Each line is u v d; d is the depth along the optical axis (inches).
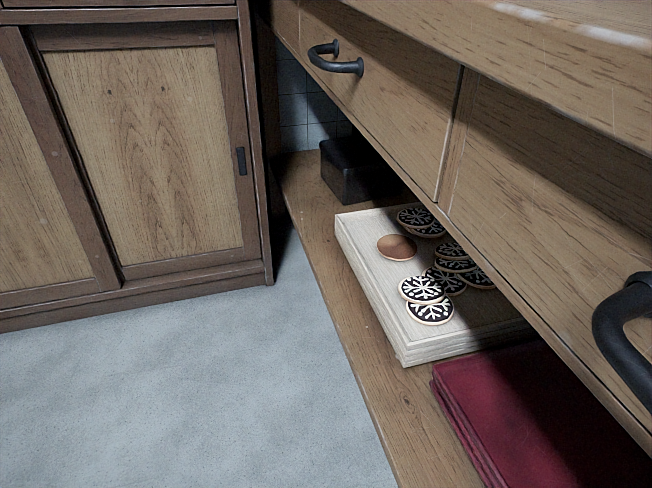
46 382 37.99
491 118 10.79
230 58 34.22
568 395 25.27
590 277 8.65
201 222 42.45
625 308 6.97
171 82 34.34
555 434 23.37
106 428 34.64
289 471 32.03
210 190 40.70
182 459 32.69
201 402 36.46
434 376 26.23
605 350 6.50
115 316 44.17
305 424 34.95
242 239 44.68
